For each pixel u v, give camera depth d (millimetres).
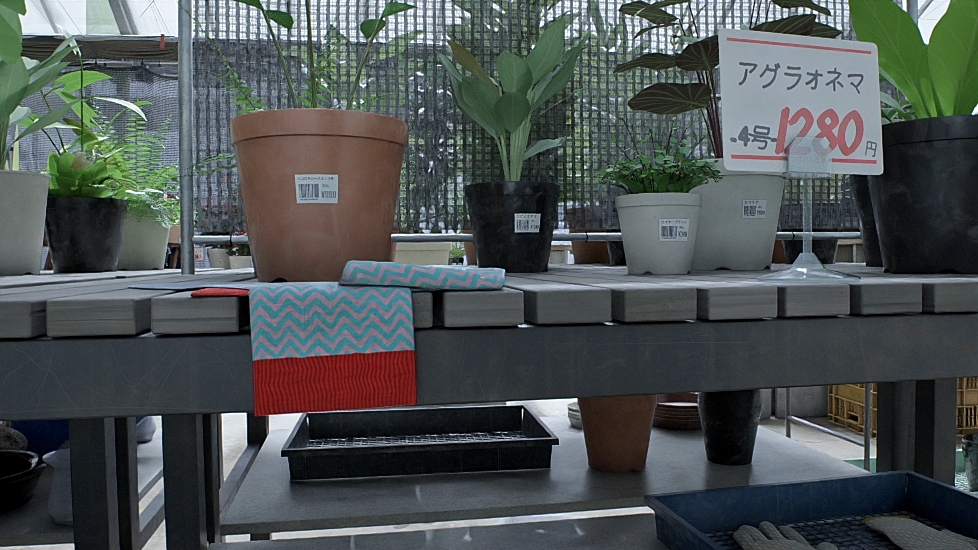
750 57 507
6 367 393
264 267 607
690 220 752
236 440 2961
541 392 444
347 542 1035
